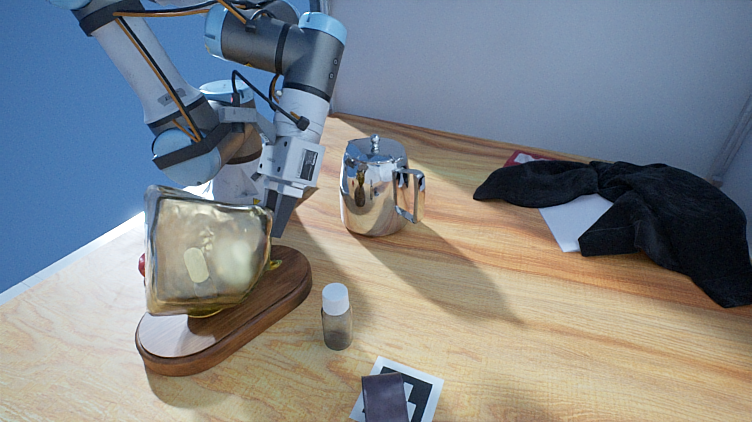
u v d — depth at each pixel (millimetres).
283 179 480
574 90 865
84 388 444
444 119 1037
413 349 485
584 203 709
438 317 526
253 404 428
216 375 457
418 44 970
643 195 640
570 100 878
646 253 591
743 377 451
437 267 608
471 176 847
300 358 475
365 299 554
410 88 1037
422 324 517
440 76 985
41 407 426
